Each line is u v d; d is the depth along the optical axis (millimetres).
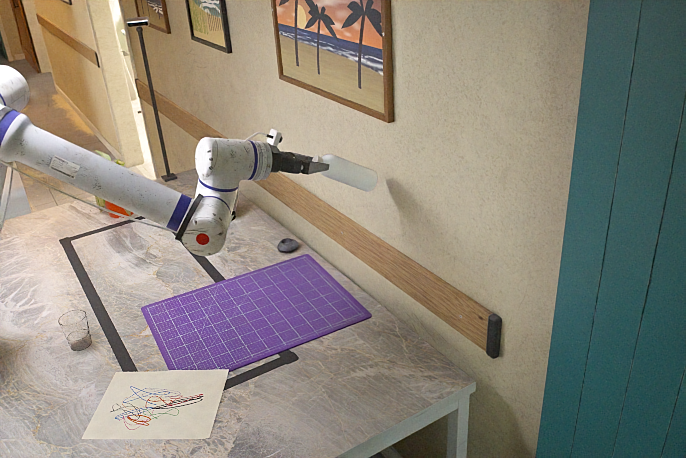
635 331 1137
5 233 2530
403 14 1536
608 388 1237
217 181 1506
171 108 3500
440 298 1738
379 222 1944
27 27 8897
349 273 2234
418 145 1648
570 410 1354
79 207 2709
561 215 1292
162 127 3886
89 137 6162
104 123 5651
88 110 6234
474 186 1504
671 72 931
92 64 5309
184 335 1843
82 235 2469
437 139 1572
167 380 1672
